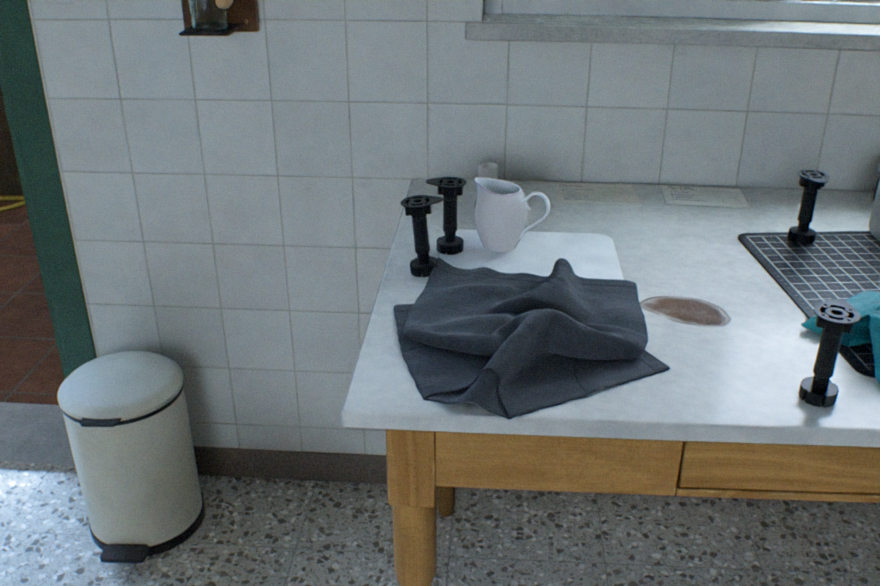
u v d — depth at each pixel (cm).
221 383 195.2
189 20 157.4
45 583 174.8
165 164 172.3
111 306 187.9
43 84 166.4
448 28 157.1
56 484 203.1
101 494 174.9
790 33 151.8
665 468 104.1
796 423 95.4
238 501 198.6
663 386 102.1
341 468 203.2
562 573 179.1
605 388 101.7
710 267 132.0
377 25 157.6
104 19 160.0
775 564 181.1
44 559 181.0
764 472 103.5
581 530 190.7
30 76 165.3
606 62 158.0
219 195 174.6
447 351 108.5
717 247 138.8
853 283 126.6
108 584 175.0
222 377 194.4
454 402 96.9
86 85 166.0
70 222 179.4
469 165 168.5
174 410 175.1
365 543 186.7
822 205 156.3
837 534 189.1
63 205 177.2
